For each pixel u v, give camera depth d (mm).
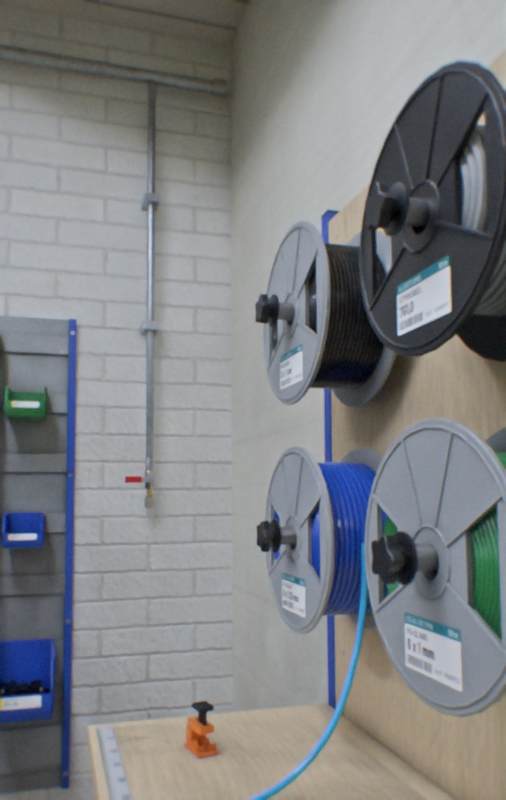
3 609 1732
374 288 718
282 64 1564
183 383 1913
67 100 1886
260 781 833
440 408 834
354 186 1176
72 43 1902
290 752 926
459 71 567
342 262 889
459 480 559
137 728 1024
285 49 1545
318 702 1291
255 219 1752
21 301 1810
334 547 839
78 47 1906
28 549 1760
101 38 1926
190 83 1922
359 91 1164
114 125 1917
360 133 1157
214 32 1969
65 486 1798
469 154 566
